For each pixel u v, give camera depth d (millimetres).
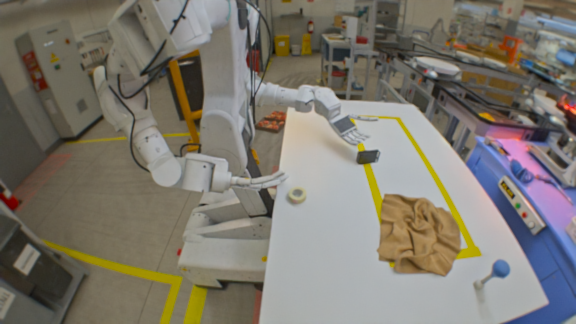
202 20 323
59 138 2561
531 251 512
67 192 1734
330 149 856
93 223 1449
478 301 365
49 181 1877
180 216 1554
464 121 980
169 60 307
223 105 583
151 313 975
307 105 852
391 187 682
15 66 1564
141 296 1047
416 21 5303
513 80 2088
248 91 830
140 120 460
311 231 567
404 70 1655
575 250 344
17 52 1539
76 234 1342
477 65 2066
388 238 522
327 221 591
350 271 473
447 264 439
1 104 1442
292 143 894
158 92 4012
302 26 5738
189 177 510
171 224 1492
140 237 1385
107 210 1571
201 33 325
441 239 497
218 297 1094
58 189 1767
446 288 408
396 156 812
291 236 557
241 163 675
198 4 310
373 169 756
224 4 358
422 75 1379
